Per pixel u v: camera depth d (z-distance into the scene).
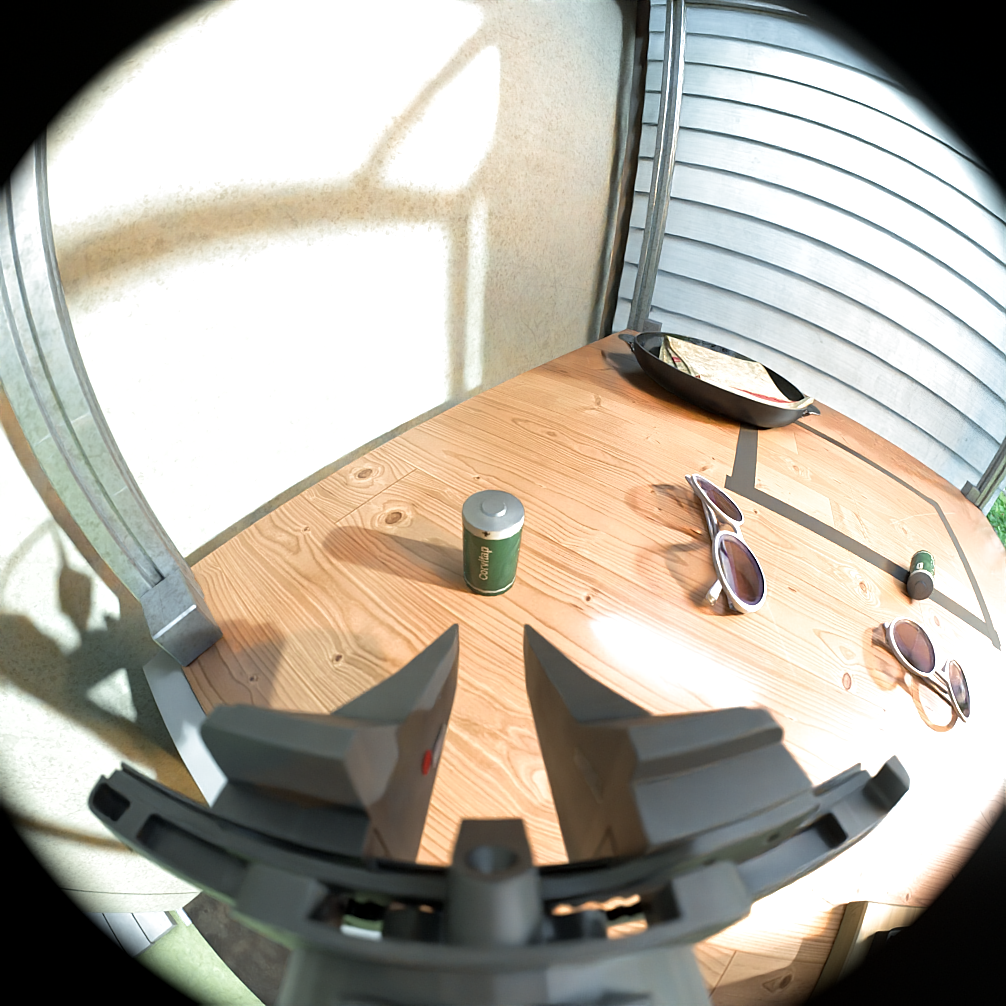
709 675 0.181
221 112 0.123
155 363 0.203
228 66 0.094
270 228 0.230
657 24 0.329
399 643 0.192
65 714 0.158
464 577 0.227
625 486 0.317
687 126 0.509
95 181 0.079
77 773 0.156
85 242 0.101
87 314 0.131
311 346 0.336
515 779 0.140
